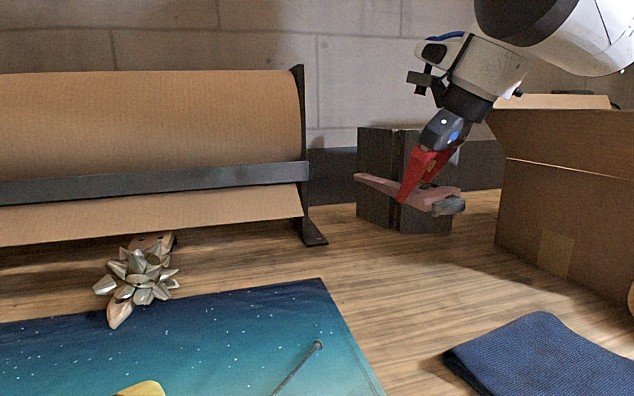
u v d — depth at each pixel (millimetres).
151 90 456
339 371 302
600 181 395
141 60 638
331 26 712
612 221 386
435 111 832
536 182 480
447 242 584
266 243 596
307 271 492
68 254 563
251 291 439
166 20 631
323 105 756
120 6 605
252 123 482
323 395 277
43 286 459
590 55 279
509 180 526
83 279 478
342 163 806
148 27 626
